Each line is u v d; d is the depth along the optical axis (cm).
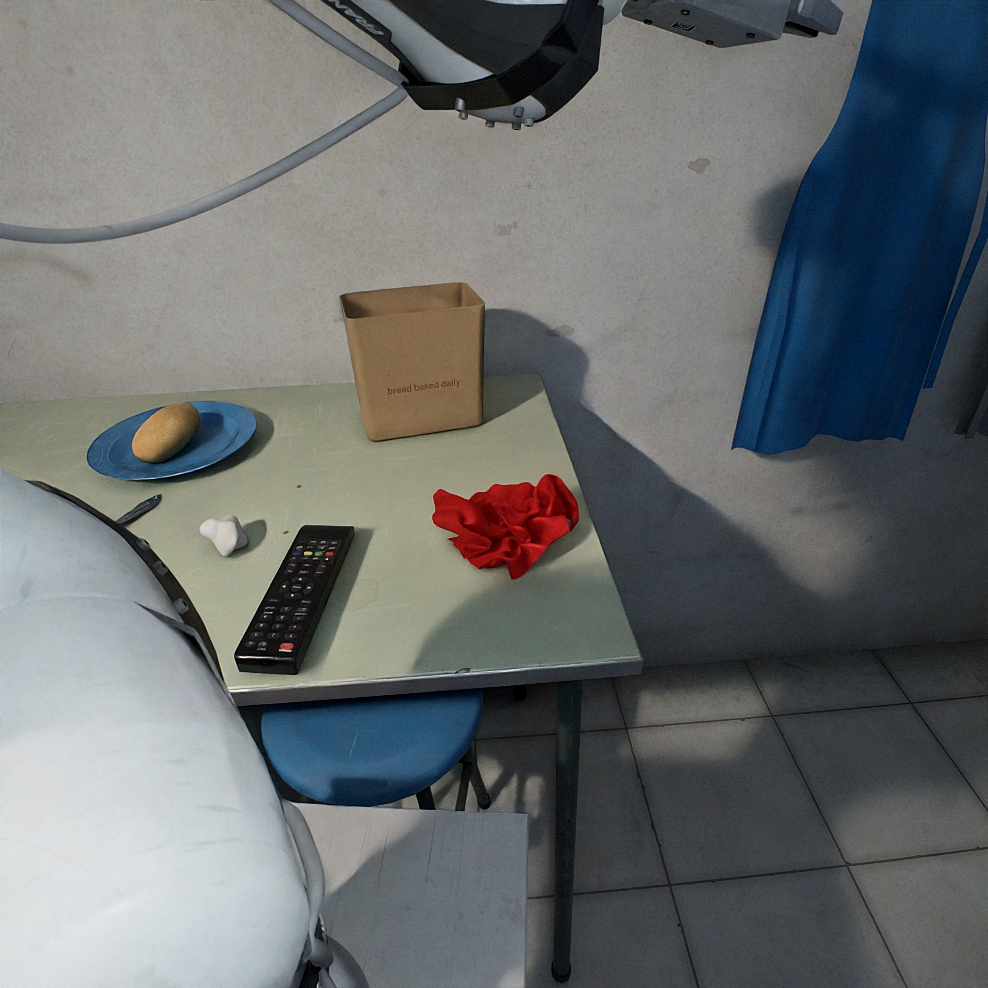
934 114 82.7
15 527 20.4
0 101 79.0
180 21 76.2
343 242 92.3
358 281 95.5
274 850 16.6
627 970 97.8
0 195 85.0
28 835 13.6
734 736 132.6
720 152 89.2
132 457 81.9
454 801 121.9
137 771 15.5
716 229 95.1
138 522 70.7
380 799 75.6
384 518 70.7
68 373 99.7
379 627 56.9
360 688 52.5
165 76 79.3
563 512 67.8
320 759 78.3
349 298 83.8
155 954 13.1
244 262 92.7
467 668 52.9
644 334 103.5
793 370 100.9
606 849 113.7
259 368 101.8
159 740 16.5
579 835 116.0
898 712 136.4
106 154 83.5
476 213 91.4
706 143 88.4
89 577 21.5
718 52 82.4
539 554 62.3
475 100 31.2
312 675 52.5
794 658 149.7
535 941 101.5
